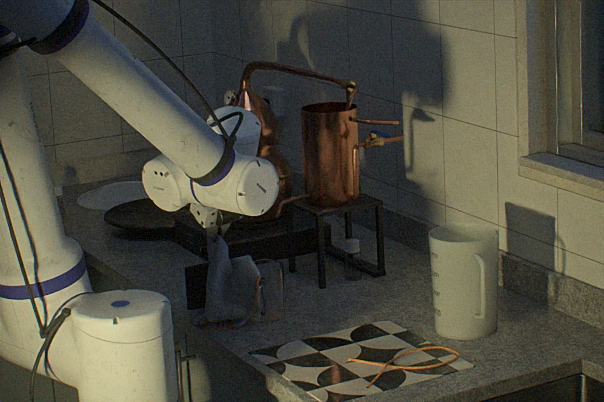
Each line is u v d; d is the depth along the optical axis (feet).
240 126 8.584
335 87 11.554
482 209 9.938
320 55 11.700
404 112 10.670
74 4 7.008
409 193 10.773
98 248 11.062
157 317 7.309
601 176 8.752
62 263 7.619
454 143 10.133
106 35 7.258
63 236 7.721
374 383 8.143
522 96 9.371
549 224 9.275
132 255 10.842
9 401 11.007
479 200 9.955
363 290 9.800
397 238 10.887
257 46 12.711
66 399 11.240
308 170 9.919
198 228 10.739
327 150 9.805
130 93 7.408
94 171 13.210
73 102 12.979
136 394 7.299
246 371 8.606
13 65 7.322
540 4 9.252
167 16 13.291
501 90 9.536
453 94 10.054
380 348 8.683
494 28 9.505
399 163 10.840
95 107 13.091
